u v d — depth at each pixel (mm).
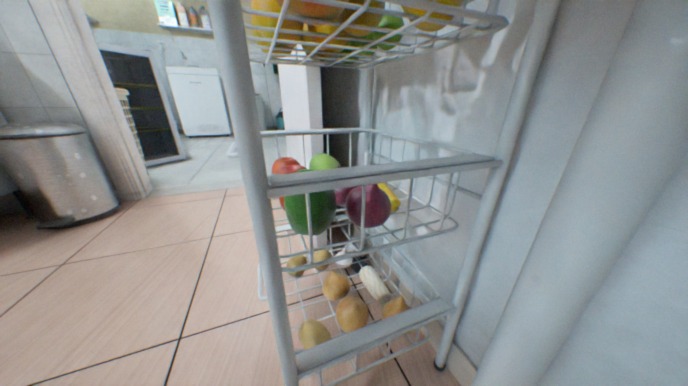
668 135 109
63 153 845
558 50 216
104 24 2997
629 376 203
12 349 461
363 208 231
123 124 1122
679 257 168
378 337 306
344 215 640
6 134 747
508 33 254
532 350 184
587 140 134
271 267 188
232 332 497
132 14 3057
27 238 838
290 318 530
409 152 456
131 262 714
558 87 220
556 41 216
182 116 3109
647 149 114
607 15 184
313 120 552
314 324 386
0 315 535
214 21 118
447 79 342
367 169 201
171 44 3314
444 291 419
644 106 111
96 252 761
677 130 108
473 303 359
